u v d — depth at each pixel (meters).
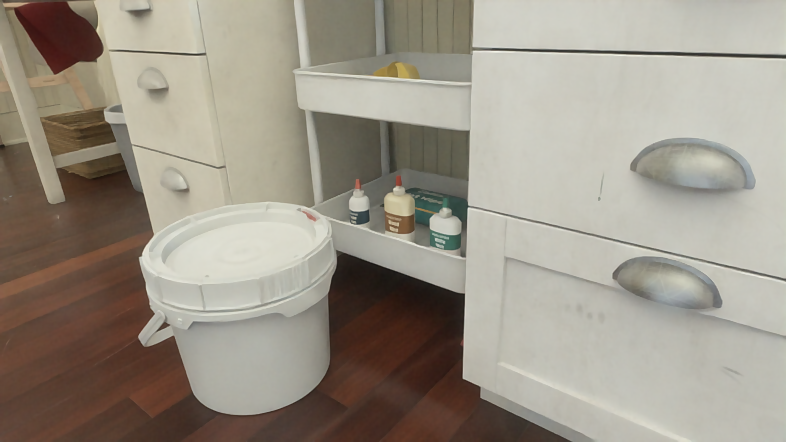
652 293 0.512
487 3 0.545
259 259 0.818
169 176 1.082
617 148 0.511
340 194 1.275
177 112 1.006
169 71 0.973
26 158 2.389
